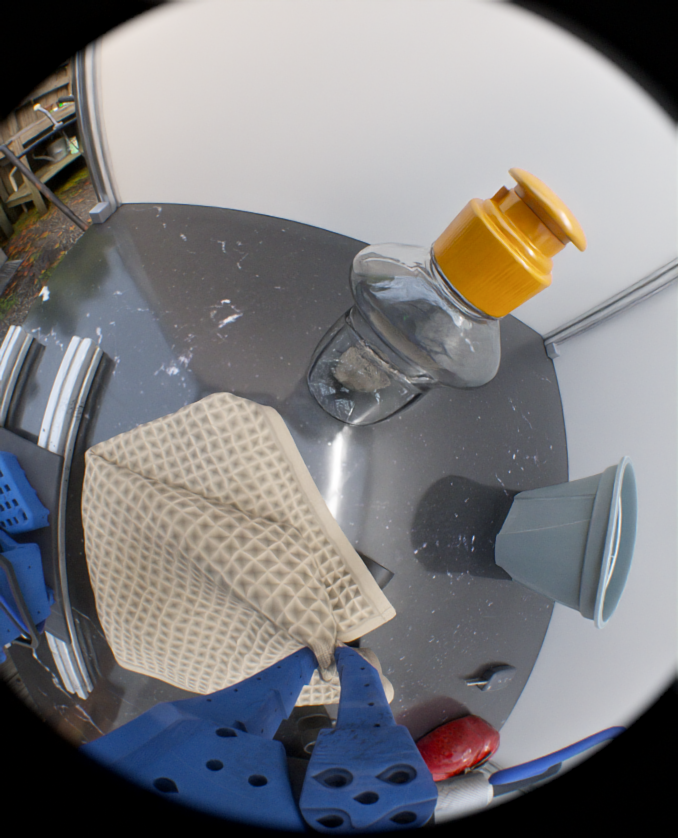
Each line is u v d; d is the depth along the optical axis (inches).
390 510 6.48
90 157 3.09
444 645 5.58
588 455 9.16
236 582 3.12
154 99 2.40
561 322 11.03
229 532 3.77
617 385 7.95
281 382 6.53
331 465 6.34
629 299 6.57
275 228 8.08
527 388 10.32
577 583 3.59
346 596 4.63
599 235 5.20
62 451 3.74
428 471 7.20
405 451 7.13
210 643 3.42
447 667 5.28
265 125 4.48
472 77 2.10
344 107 3.93
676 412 4.38
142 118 2.92
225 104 3.47
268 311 6.99
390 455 6.94
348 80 3.01
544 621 7.14
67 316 4.72
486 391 9.07
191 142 4.57
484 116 3.25
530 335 12.06
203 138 4.54
